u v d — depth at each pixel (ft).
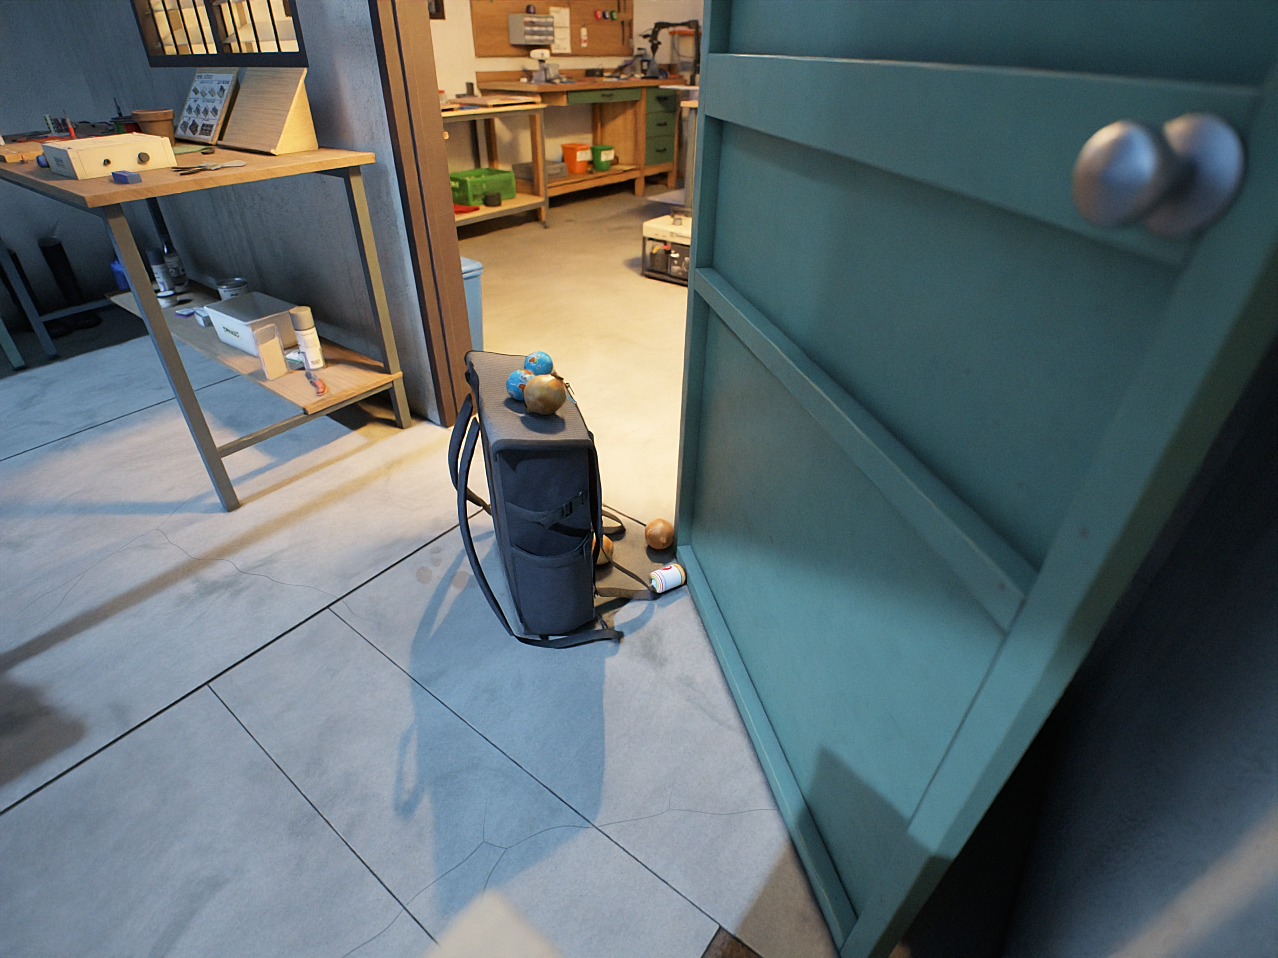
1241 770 1.610
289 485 6.151
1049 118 1.372
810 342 2.844
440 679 4.310
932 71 1.712
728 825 3.519
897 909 2.405
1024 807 3.599
